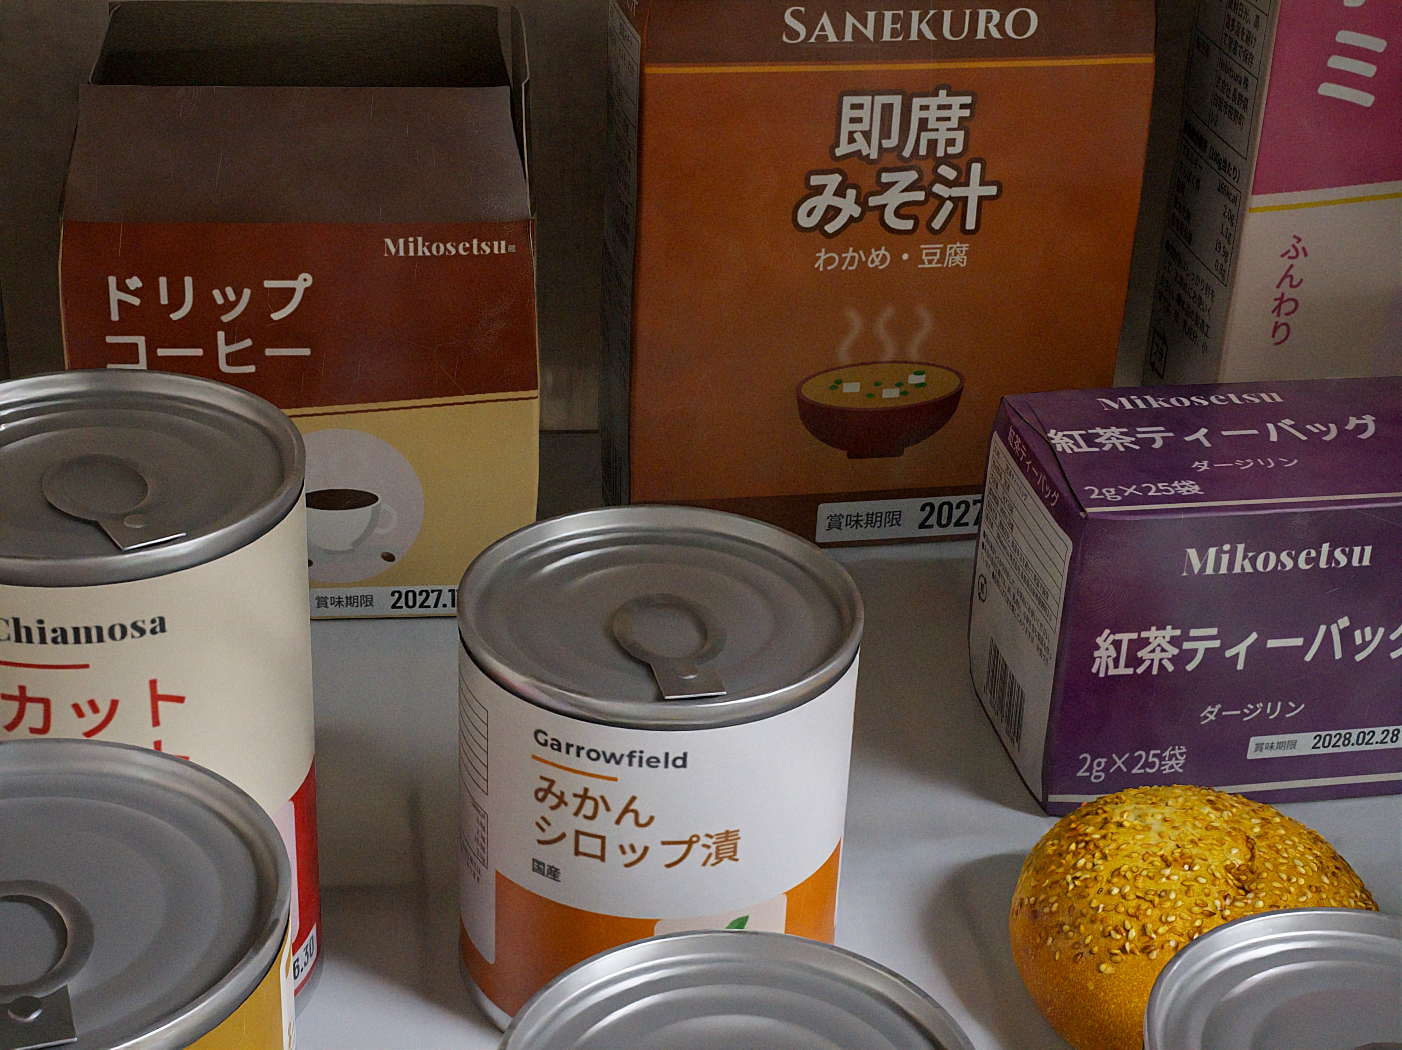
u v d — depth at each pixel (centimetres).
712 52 55.4
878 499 62.0
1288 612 50.4
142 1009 30.3
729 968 38.2
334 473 56.1
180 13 58.0
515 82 59.7
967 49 56.7
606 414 62.5
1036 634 51.5
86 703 39.2
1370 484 50.4
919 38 56.3
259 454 42.3
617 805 41.3
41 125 64.5
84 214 52.7
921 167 57.8
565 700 40.6
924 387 60.7
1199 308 61.6
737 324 58.8
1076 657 50.0
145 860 33.0
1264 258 59.2
